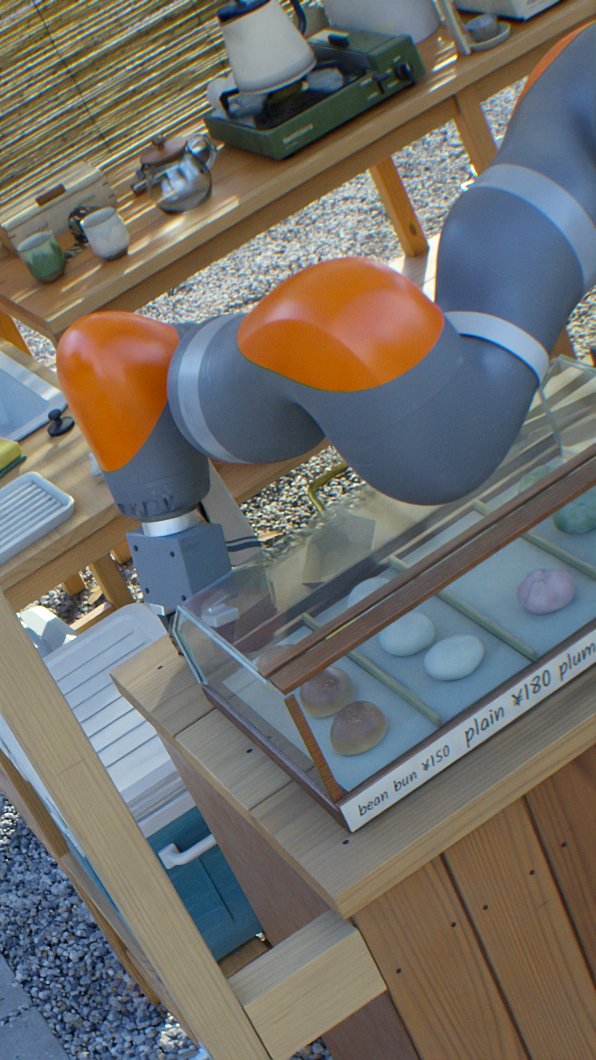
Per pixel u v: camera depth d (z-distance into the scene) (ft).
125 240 10.549
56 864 10.961
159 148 10.558
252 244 16.265
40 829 9.232
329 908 5.588
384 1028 5.972
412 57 10.525
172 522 6.114
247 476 11.506
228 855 6.894
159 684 6.418
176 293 16.260
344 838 5.387
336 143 10.491
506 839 5.432
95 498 8.672
